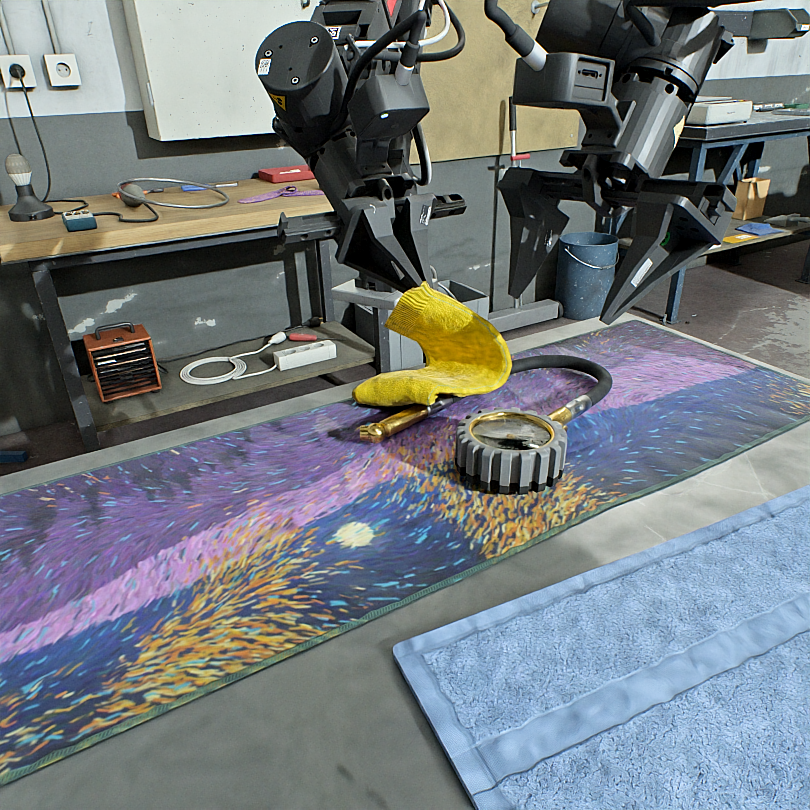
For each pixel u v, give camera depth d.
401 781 0.247
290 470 0.439
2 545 0.377
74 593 0.340
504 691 0.276
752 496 0.401
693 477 0.420
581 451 0.450
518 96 0.387
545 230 0.487
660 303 3.264
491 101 2.670
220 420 0.507
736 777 0.241
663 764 0.246
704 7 0.401
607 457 0.442
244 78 2.009
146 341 1.970
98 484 0.431
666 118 0.410
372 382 0.501
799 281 3.502
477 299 2.659
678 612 0.313
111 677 0.292
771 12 3.155
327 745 0.261
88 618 0.325
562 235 3.094
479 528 0.379
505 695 0.275
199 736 0.266
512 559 0.356
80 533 0.385
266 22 1.978
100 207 1.886
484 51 2.565
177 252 2.295
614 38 0.409
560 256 3.042
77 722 0.272
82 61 1.939
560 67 0.360
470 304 2.649
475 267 2.993
